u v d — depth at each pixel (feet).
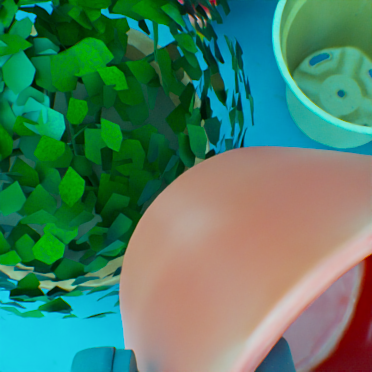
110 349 0.449
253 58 1.452
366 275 0.738
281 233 0.430
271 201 0.481
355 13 1.339
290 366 0.422
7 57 0.723
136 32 1.097
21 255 0.778
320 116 1.136
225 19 1.469
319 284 0.374
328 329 0.748
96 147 0.754
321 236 0.398
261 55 1.453
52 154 0.737
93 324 1.351
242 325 0.385
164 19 0.781
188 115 0.783
